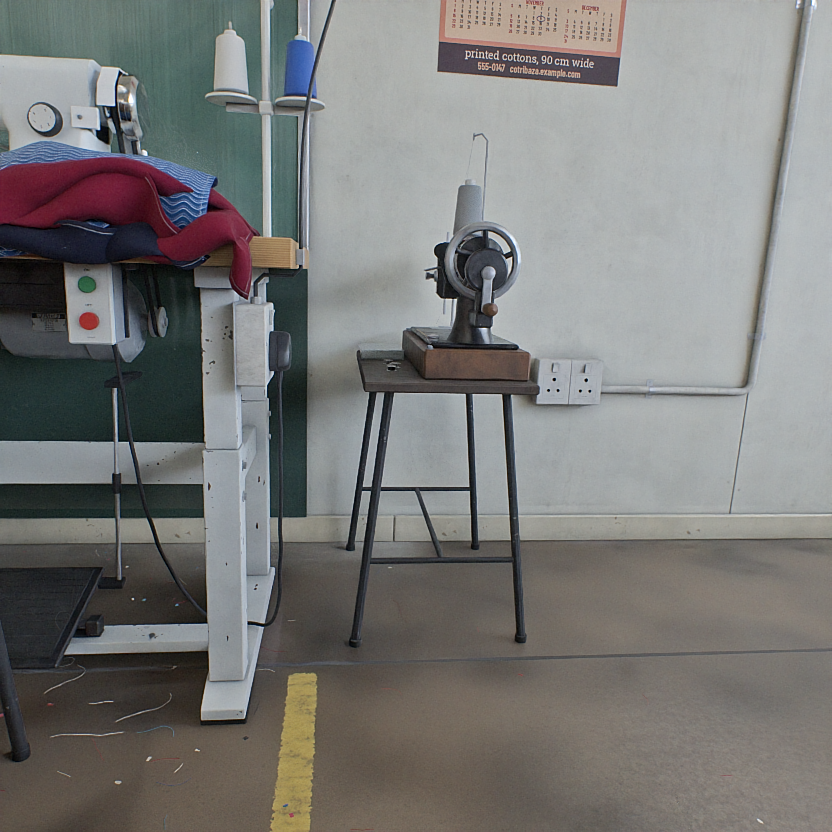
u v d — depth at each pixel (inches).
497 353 47.82
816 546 73.24
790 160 65.98
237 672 42.11
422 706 43.64
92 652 45.96
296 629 52.36
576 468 70.78
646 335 68.37
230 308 37.33
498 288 45.56
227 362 37.97
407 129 61.56
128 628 47.81
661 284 67.36
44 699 42.90
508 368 48.12
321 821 34.24
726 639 53.32
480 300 45.48
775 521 74.22
